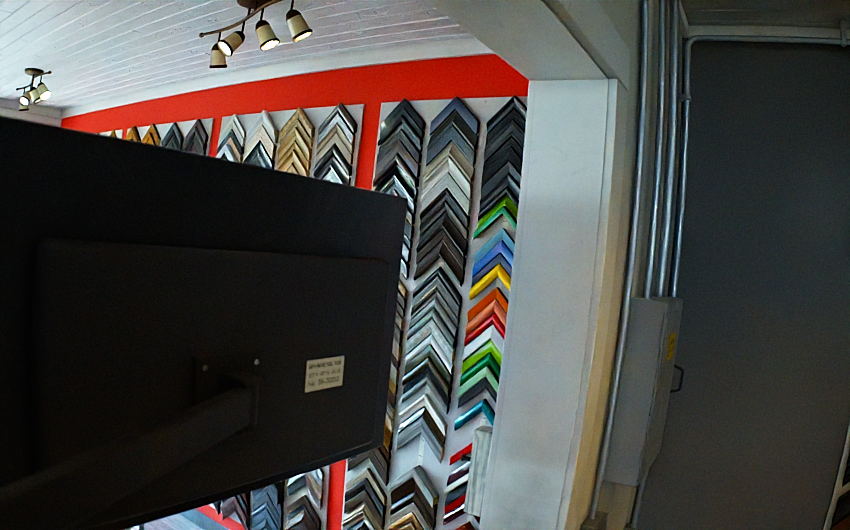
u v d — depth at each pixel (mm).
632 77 1236
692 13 1771
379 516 2473
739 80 1804
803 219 1683
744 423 1752
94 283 571
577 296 1079
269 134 2937
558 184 1108
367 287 991
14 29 2366
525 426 1119
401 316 2467
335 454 957
